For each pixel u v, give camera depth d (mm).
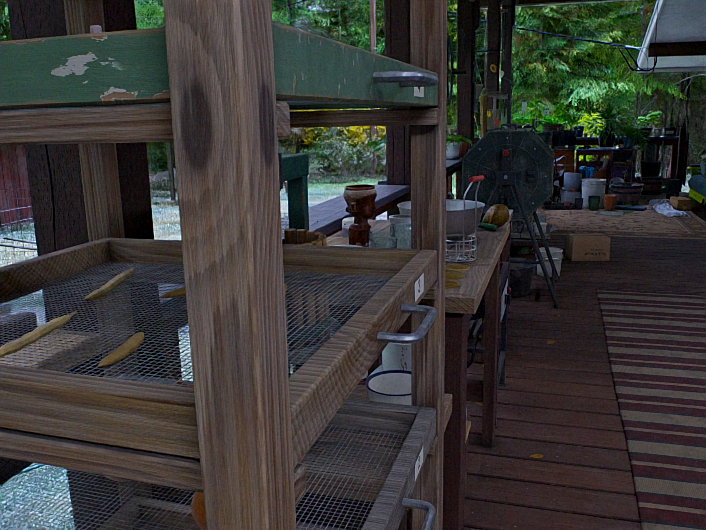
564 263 5181
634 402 2658
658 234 6278
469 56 5787
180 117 313
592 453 2281
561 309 3970
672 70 12862
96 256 941
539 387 2848
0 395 450
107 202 986
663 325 3603
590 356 3194
